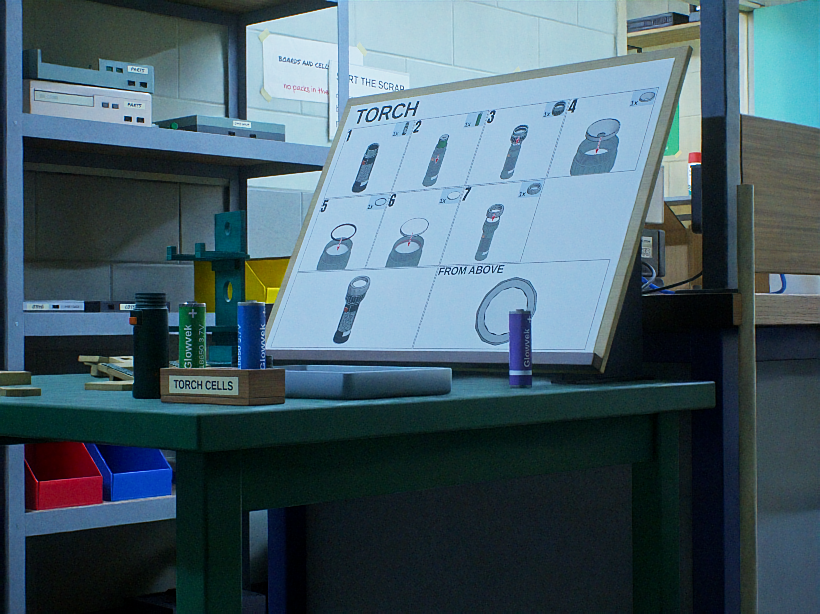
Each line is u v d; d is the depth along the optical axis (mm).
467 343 1358
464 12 4368
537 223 1370
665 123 1325
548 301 1317
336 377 1055
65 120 2894
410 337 1410
